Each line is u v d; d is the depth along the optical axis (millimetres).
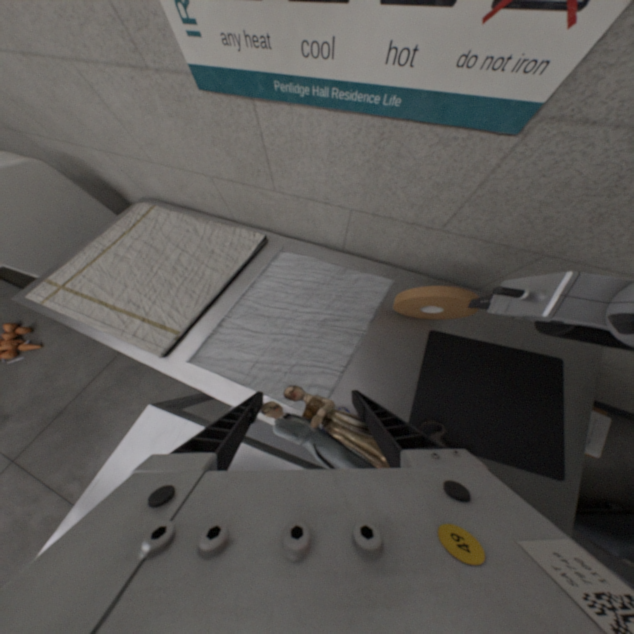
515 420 415
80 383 1347
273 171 446
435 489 57
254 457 422
